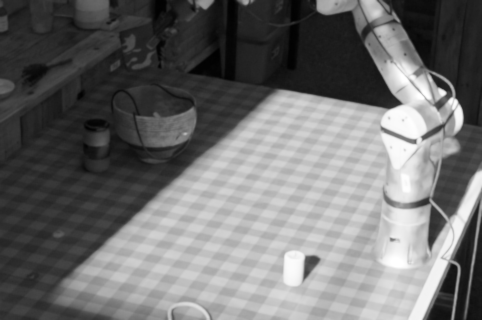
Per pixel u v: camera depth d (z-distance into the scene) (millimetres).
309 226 3498
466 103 5544
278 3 6479
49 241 3300
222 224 3463
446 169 3887
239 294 3164
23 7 4729
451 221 3599
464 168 3905
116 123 3658
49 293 3086
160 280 3186
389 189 3276
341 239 3452
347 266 3331
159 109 3827
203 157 3806
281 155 3865
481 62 5437
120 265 3230
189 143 3881
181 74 4347
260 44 6407
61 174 3631
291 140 3963
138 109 3806
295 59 6746
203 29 6561
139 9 5774
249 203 3581
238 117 4078
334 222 3530
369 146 3977
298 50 7047
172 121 3620
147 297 3113
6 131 3913
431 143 3220
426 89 3237
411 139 3151
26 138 4046
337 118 4140
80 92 4330
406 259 3342
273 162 3819
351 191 3701
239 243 3382
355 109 4217
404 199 3264
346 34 7326
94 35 4528
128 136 3638
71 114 3991
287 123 4071
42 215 3415
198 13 6439
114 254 3274
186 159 3784
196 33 6484
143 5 5797
